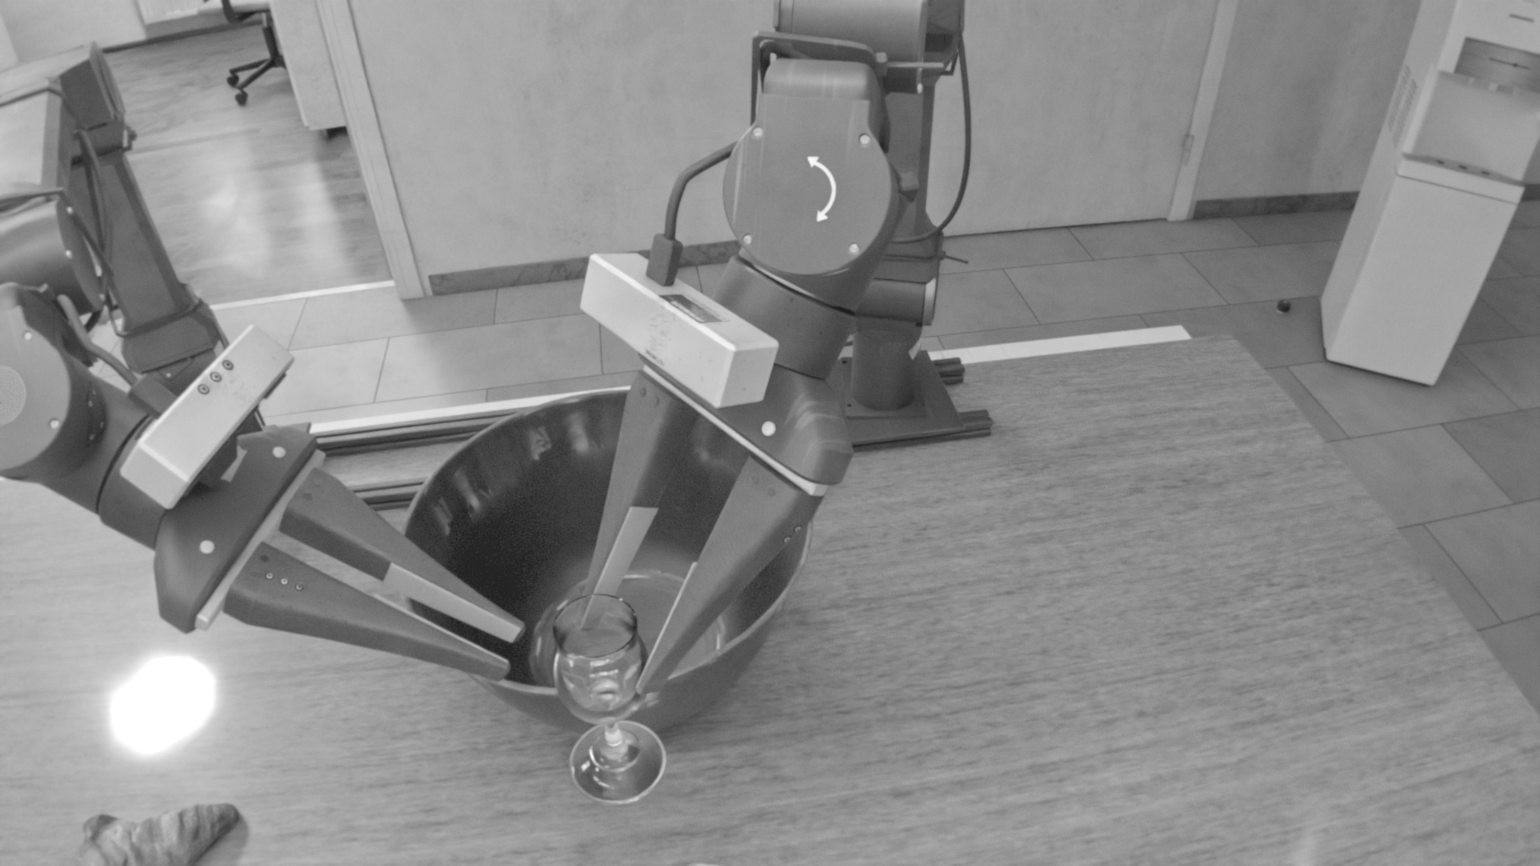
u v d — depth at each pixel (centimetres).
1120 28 258.0
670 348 35.3
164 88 444.0
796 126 31.7
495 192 261.7
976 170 281.7
